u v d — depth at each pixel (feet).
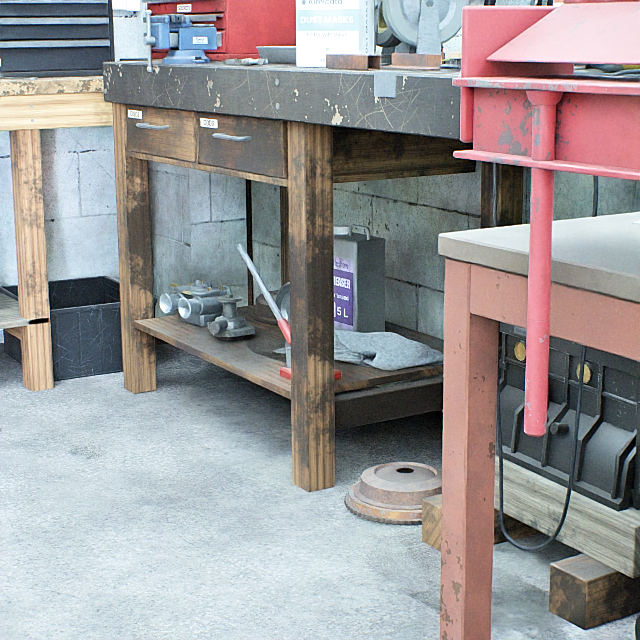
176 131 10.812
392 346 10.393
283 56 10.134
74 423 11.399
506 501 8.297
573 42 3.559
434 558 8.420
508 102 3.634
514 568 8.251
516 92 3.600
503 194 10.088
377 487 9.127
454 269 4.151
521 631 7.383
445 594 4.416
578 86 3.275
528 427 3.629
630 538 7.300
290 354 10.077
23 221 12.057
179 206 14.176
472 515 4.286
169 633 7.397
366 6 9.133
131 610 7.696
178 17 10.424
